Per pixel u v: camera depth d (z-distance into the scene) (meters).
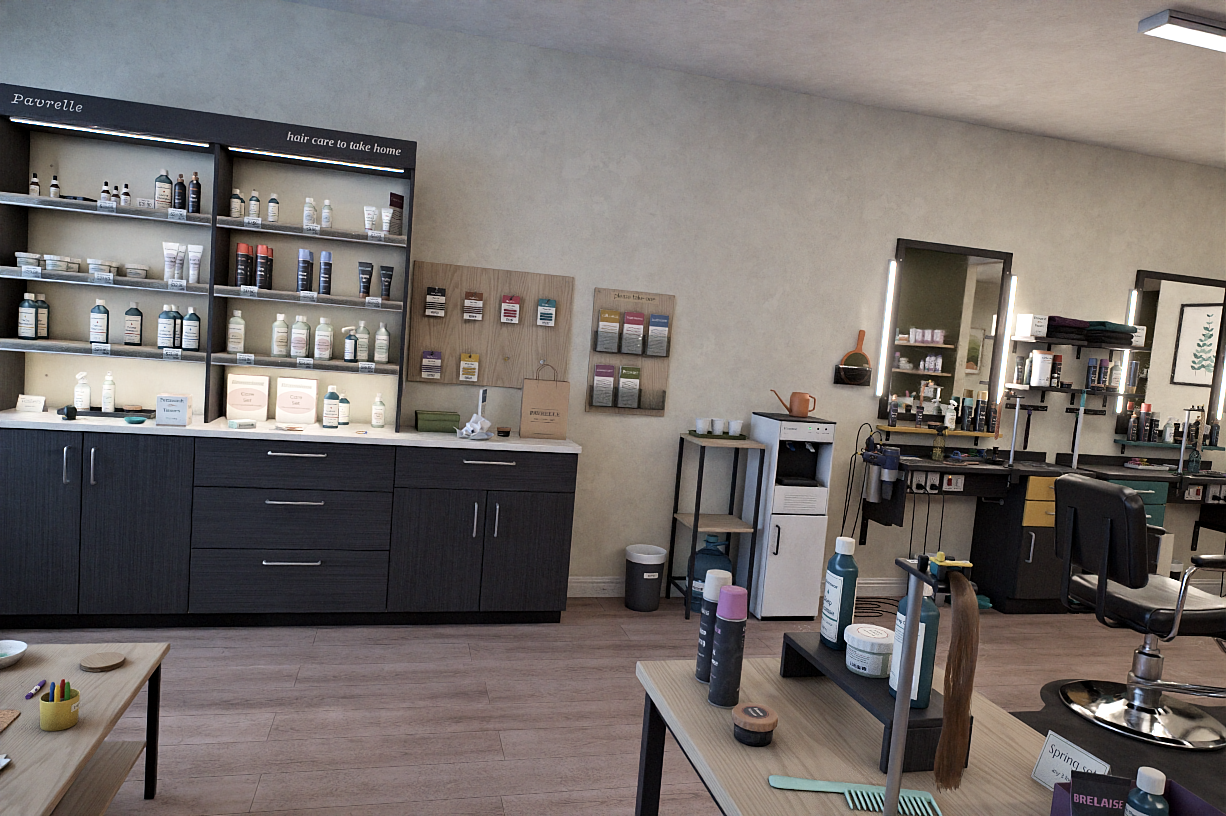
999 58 3.610
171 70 3.557
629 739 2.788
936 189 4.584
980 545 4.810
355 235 3.548
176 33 3.547
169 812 2.178
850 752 1.208
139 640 3.261
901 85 4.067
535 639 3.626
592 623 3.890
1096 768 1.103
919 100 4.274
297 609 3.473
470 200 3.938
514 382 4.067
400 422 3.960
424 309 3.919
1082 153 4.809
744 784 1.094
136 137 3.388
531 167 3.996
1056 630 4.382
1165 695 3.482
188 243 3.632
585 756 2.650
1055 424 4.959
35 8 3.406
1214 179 5.079
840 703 1.377
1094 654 4.049
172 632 3.368
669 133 4.156
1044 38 3.355
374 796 2.330
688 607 4.051
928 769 1.171
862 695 1.223
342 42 3.721
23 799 1.492
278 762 2.463
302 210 3.739
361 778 2.415
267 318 3.747
